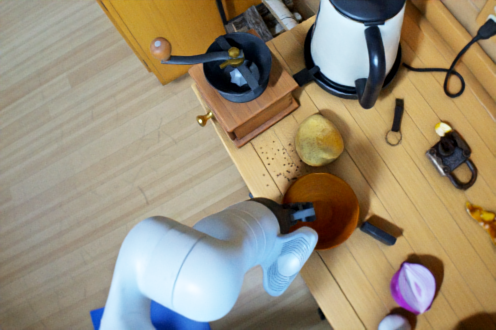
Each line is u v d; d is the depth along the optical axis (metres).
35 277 1.446
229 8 1.595
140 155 1.654
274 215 0.473
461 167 0.661
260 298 1.363
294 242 0.442
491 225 0.604
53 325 1.356
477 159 0.663
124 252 0.305
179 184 1.586
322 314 0.796
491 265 0.579
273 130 0.729
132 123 1.721
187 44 1.637
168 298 0.289
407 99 0.728
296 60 0.785
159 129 1.698
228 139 0.729
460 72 0.739
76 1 2.053
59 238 1.516
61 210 1.570
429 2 0.759
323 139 0.650
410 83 0.741
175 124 1.702
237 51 0.588
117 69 1.846
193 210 1.535
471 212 0.617
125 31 1.378
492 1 0.609
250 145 0.720
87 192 1.599
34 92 1.835
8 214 1.575
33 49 1.947
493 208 0.621
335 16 0.593
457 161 0.650
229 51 0.589
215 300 0.282
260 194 0.679
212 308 0.282
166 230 0.320
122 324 0.269
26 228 1.542
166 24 1.468
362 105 0.644
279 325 1.312
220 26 1.660
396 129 0.695
